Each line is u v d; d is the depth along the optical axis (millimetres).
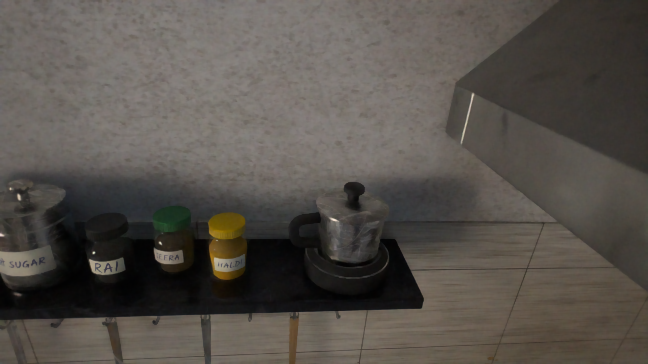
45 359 677
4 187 540
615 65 353
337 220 479
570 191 327
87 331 660
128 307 465
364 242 497
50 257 467
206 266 542
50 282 477
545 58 438
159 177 559
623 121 302
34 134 513
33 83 485
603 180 294
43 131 512
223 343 708
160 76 498
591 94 347
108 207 571
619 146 288
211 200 585
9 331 604
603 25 409
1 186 539
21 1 445
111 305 463
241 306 484
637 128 289
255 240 610
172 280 510
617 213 281
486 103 461
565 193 332
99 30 467
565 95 370
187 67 497
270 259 567
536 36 486
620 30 384
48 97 494
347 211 488
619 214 279
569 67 397
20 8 448
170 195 574
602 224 294
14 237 437
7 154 520
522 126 392
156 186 565
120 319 657
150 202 575
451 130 554
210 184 573
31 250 450
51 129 512
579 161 317
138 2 459
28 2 447
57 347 668
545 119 365
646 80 316
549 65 423
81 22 462
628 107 309
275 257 573
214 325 687
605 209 291
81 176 545
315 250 544
